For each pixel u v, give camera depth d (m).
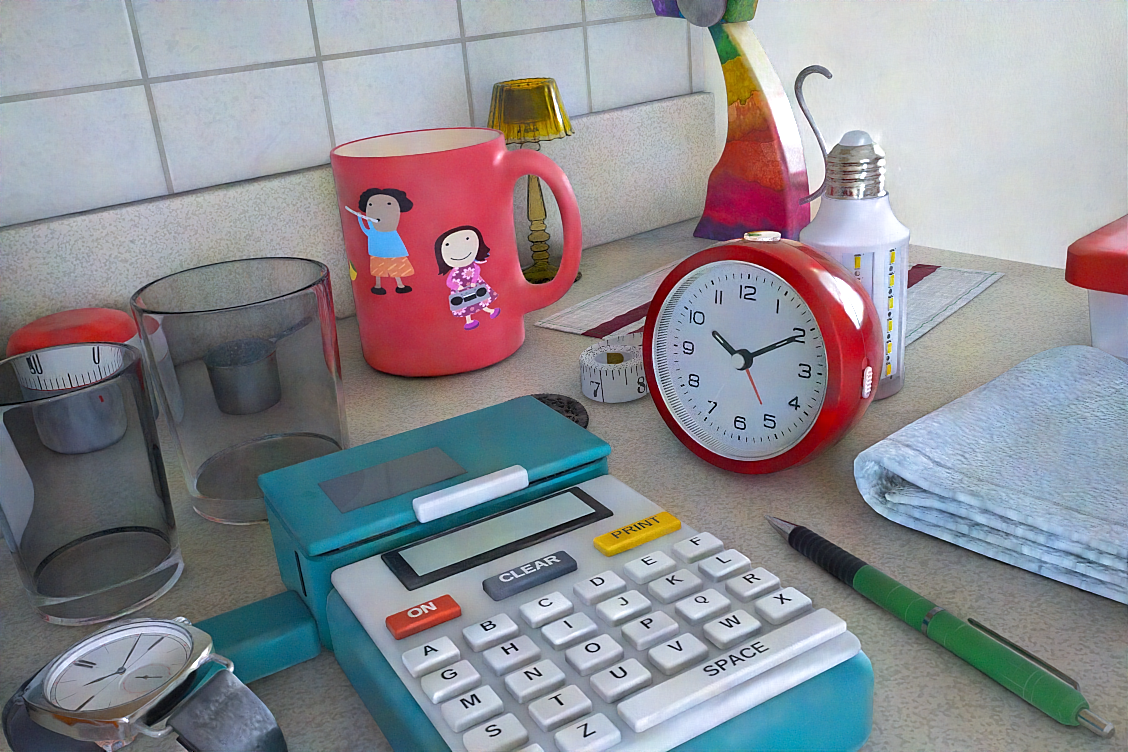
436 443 0.375
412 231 0.532
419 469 0.355
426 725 0.253
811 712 0.253
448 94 0.703
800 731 0.252
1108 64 1.275
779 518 0.393
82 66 0.560
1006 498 0.351
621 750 0.231
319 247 0.658
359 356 0.610
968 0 1.061
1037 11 1.147
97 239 0.574
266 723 0.243
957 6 1.052
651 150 0.813
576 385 0.538
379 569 0.312
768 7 0.884
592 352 0.531
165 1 0.578
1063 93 1.225
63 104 0.558
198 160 0.610
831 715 0.257
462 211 0.535
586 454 0.358
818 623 0.263
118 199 0.588
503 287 0.566
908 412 0.472
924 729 0.282
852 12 0.954
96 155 0.575
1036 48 1.164
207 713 0.235
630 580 0.294
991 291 0.621
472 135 0.596
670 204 0.840
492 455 0.361
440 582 0.302
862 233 0.459
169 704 0.235
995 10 1.096
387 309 0.553
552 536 0.320
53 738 0.268
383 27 0.662
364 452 0.373
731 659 0.252
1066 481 0.361
